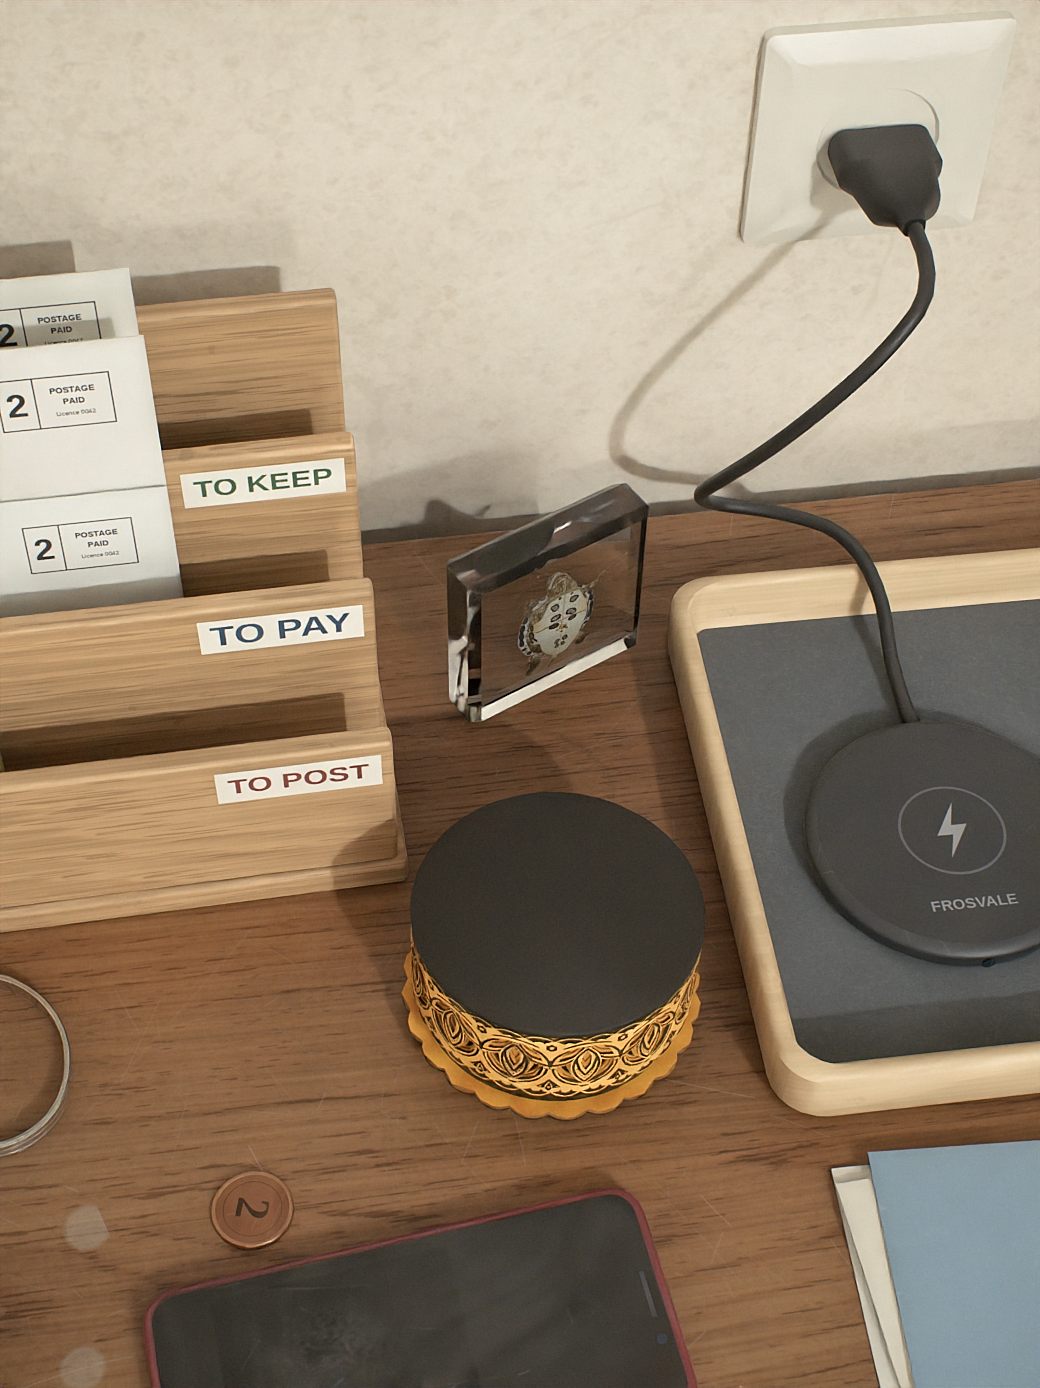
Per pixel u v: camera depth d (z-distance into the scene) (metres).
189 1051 0.655
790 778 0.717
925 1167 0.624
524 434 0.792
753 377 0.787
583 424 0.793
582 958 0.616
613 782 0.725
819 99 0.683
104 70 0.646
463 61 0.662
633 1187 0.627
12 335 0.641
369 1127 0.638
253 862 0.676
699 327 0.764
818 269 0.751
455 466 0.800
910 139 0.690
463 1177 0.628
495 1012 0.603
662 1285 0.598
